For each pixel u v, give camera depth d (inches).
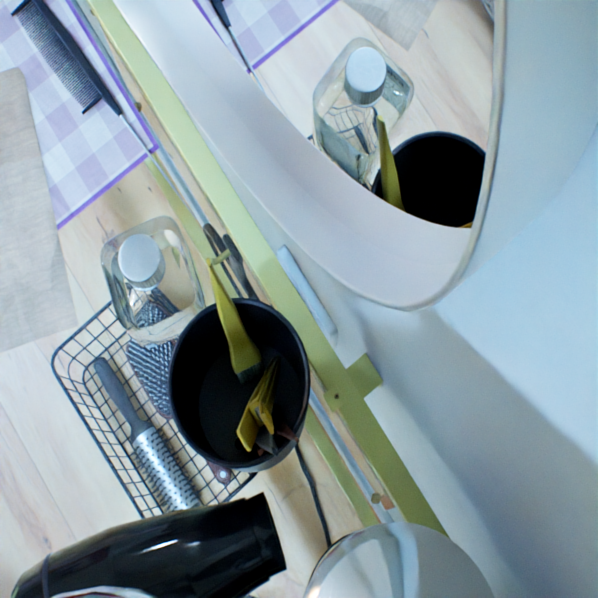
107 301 62.33
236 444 27.35
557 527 19.49
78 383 61.51
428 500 36.41
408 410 28.94
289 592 59.09
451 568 19.02
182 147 30.79
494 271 14.25
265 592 59.12
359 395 29.37
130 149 30.80
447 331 18.97
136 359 60.86
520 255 12.88
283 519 59.81
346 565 19.10
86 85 31.07
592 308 11.60
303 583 59.16
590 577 19.24
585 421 14.18
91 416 61.14
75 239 63.06
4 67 31.36
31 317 29.99
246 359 27.64
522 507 21.54
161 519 26.60
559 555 20.74
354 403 29.33
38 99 31.15
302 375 26.89
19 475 60.65
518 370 15.93
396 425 33.19
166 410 60.35
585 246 10.81
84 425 61.06
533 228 11.93
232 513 26.48
